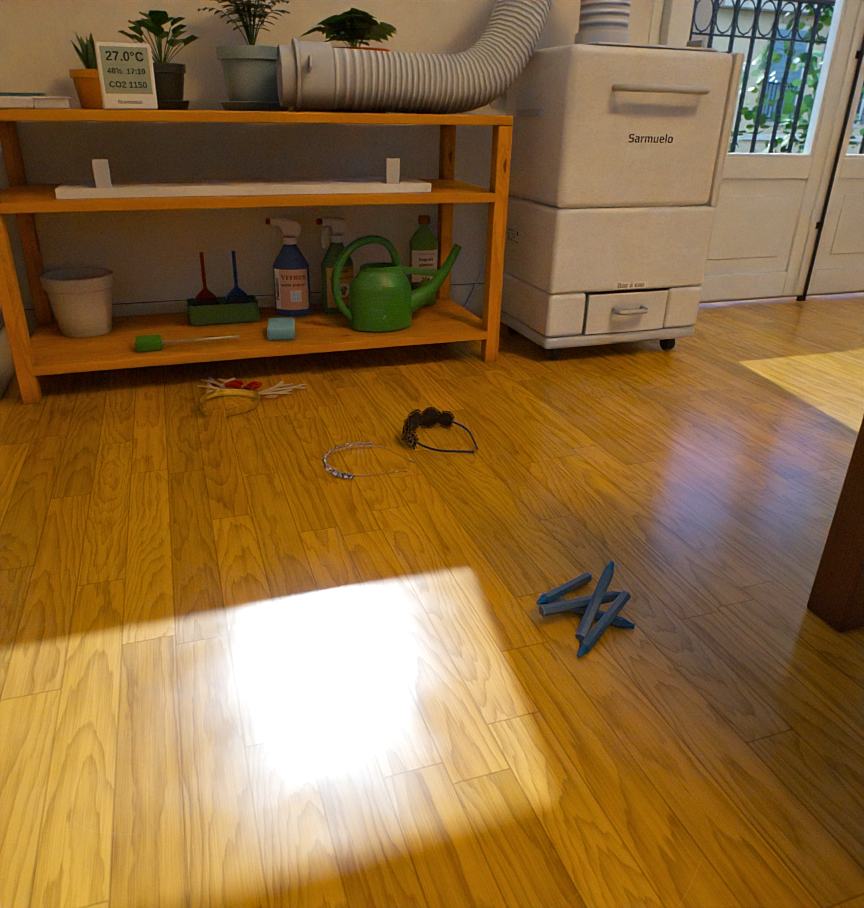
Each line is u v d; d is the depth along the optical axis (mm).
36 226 1744
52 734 725
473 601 936
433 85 1540
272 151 1842
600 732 742
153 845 618
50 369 1503
